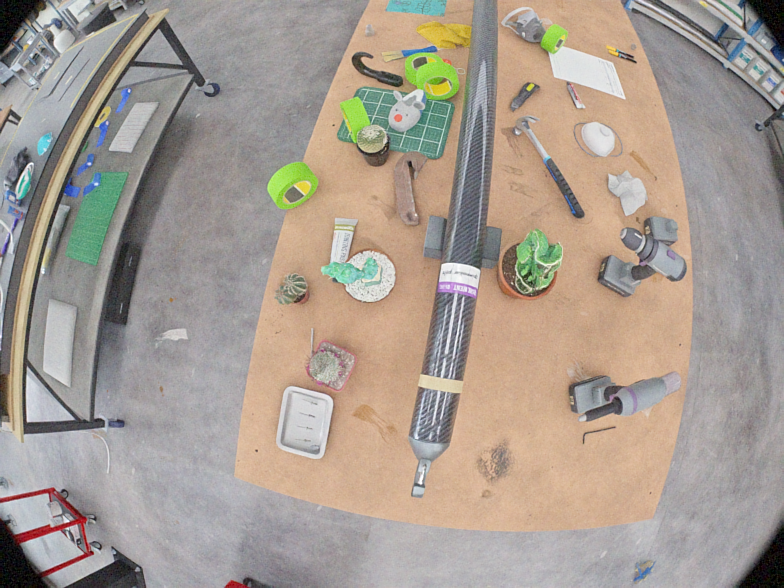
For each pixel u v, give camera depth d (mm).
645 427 766
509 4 1089
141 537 1531
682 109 2023
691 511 1413
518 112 963
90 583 972
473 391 816
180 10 2540
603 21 1081
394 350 842
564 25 1062
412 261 882
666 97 2046
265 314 871
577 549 1463
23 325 908
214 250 1894
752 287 1700
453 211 784
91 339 1493
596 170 918
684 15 2136
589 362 814
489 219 896
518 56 1016
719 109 2045
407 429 804
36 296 1574
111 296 1737
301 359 846
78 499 1568
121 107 1835
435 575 1488
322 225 910
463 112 850
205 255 1891
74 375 1454
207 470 1647
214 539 1552
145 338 1809
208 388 1741
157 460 1657
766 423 1459
